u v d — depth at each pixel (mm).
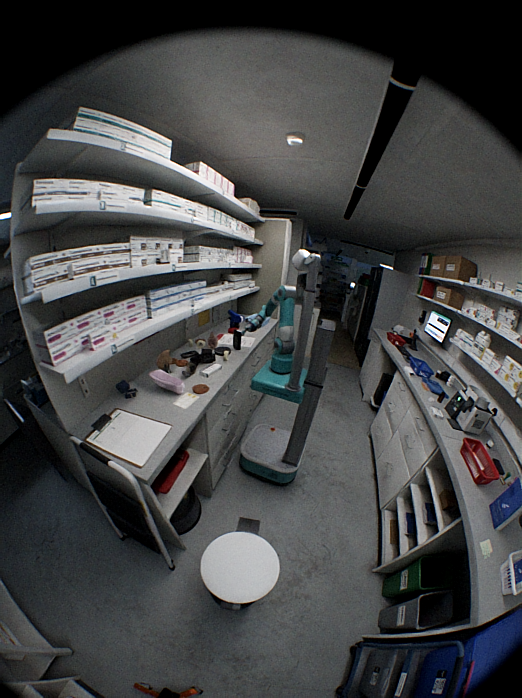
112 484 833
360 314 3902
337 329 5484
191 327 1511
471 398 759
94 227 536
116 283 774
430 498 907
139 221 640
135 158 358
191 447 1196
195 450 1195
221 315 1942
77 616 572
